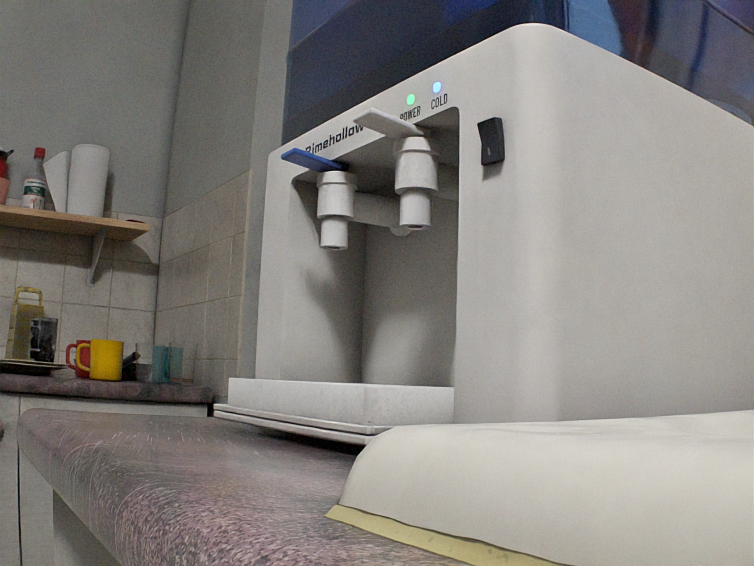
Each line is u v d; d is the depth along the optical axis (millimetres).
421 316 495
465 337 353
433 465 160
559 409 317
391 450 176
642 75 377
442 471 157
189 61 2318
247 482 235
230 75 1954
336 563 134
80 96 2210
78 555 410
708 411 382
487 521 139
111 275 2227
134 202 2286
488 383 336
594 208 341
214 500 196
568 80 341
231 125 1893
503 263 336
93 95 2234
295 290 528
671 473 111
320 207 486
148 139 2327
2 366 1541
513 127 339
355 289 555
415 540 152
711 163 406
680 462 112
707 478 105
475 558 136
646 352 354
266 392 430
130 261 2264
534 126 333
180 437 381
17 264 2066
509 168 339
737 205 419
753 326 417
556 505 127
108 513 229
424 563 136
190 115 2218
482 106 359
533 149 331
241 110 1845
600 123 351
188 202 2122
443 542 146
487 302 343
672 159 383
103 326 2197
